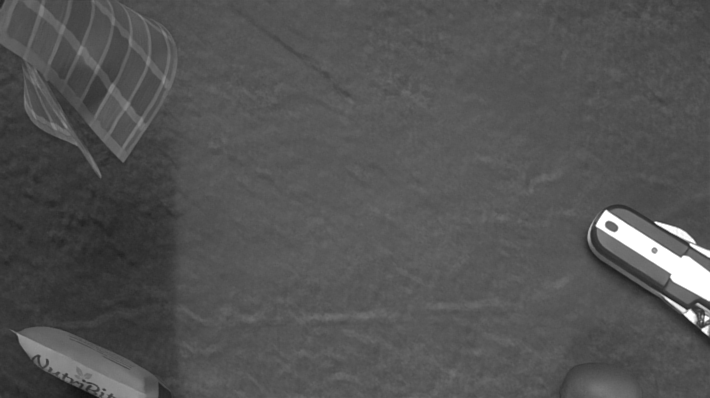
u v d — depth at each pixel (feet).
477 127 3.147
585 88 3.164
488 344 3.053
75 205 3.115
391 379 3.039
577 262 3.087
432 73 3.172
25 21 1.917
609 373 2.896
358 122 3.150
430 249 3.094
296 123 3.150
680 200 3.113
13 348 3.054
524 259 3.089
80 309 3.070
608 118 3.150
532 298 3.072
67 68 2.105
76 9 2.071
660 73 3.171
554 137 3.142
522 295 3.073
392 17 3.198
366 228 3.103
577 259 3.088
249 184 3.123
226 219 3.108
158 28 2.490
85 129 3.149
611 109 3.154
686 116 3.151
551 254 3.091
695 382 3.035
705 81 3.167
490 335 3.057
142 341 3.056
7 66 3.179
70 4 2.047
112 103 2.327
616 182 3.122
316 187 3.122
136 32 2.346
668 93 3.161
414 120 3.151
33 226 3.106
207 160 3.134
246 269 3.086
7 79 3.173
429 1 3.205
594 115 3.152
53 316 3.067
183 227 3.105
